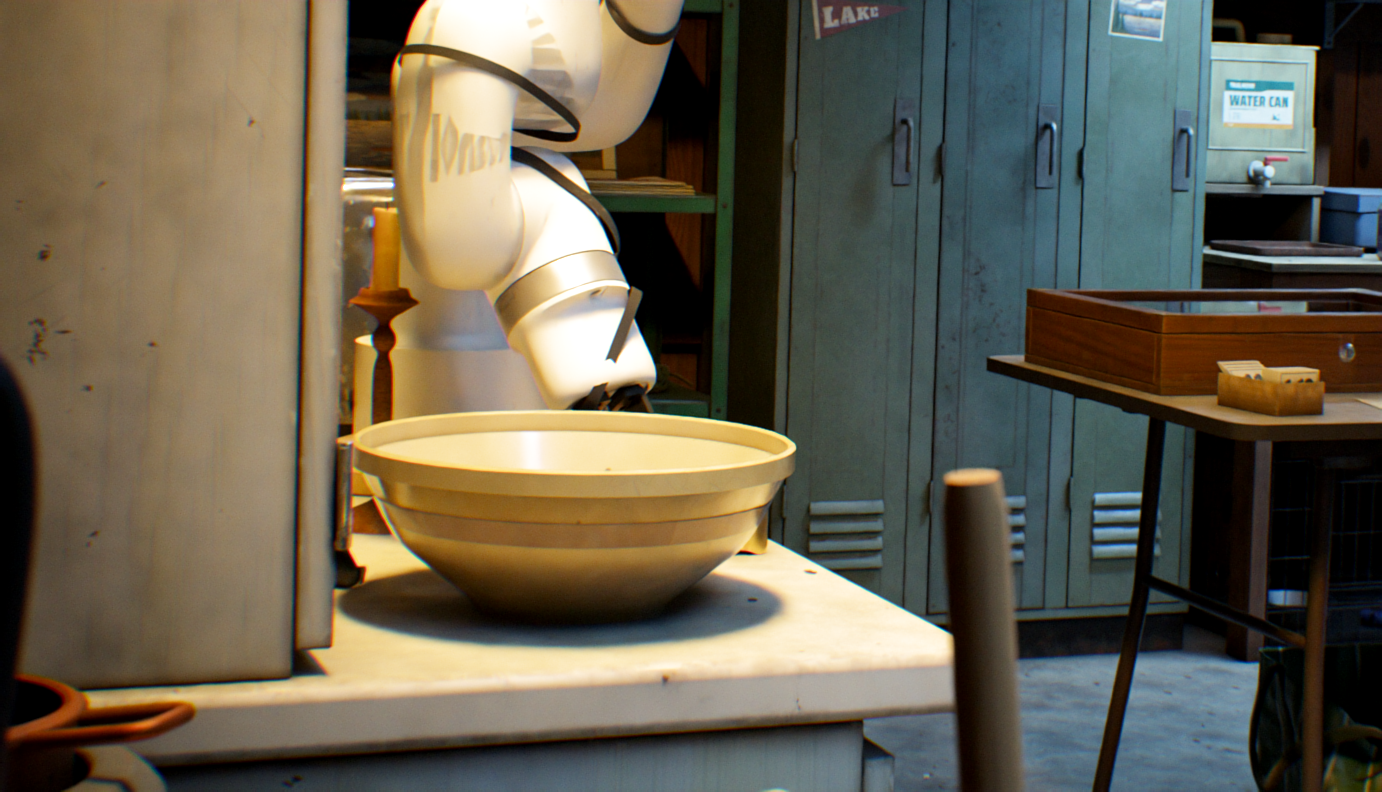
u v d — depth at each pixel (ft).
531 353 4.959
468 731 3.956
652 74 5.756
